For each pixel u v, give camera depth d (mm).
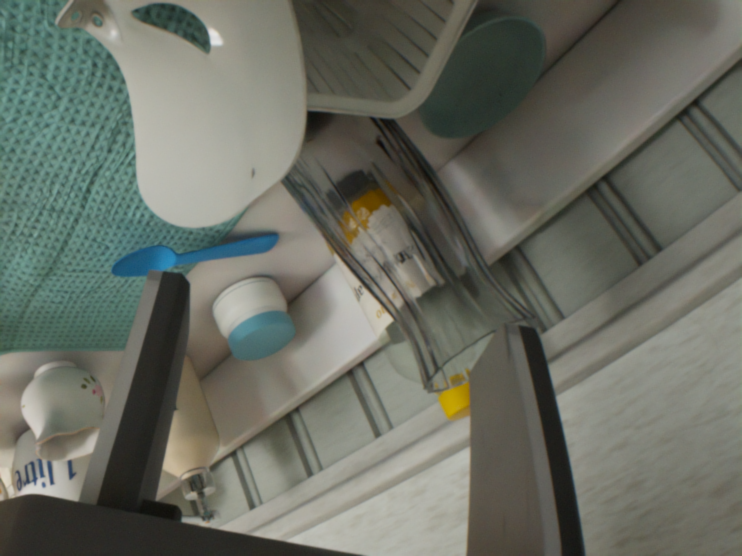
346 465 554
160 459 121
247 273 523
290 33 175
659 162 300
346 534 571
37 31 285
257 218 457
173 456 586
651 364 326
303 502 596
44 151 361
